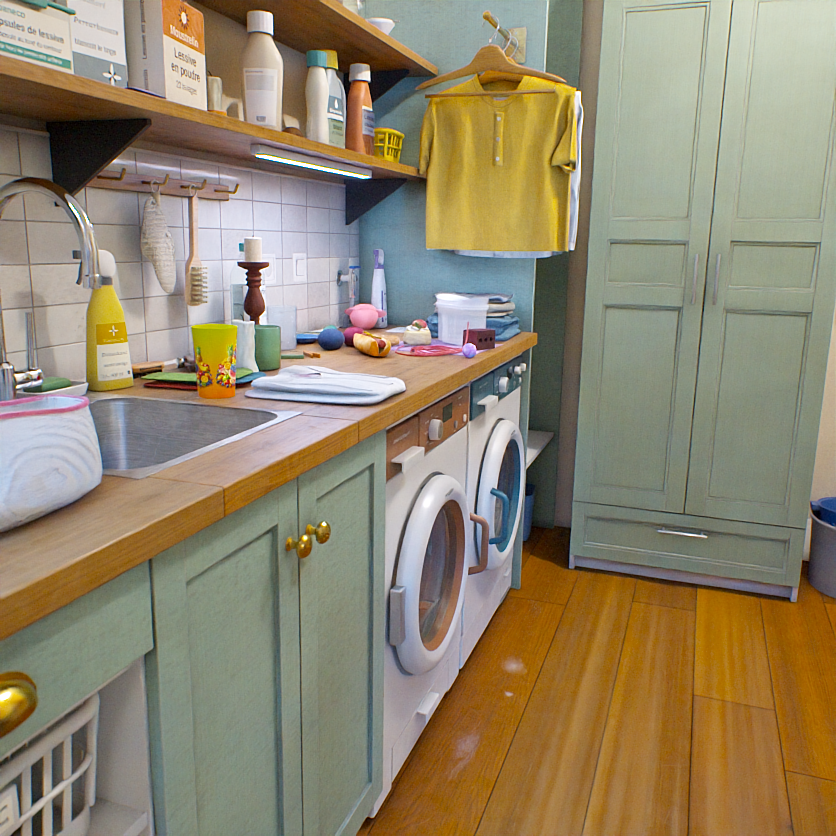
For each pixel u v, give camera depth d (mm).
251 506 1014
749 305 2564
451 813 1681
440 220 2436
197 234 1782
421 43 2520
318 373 1531
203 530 917
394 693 1684
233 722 1035
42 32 1124
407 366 1825
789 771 1840
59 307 1482
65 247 1483
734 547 2736
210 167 1885
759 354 2588
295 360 1882
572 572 2927
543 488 3352
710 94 2483
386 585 1580
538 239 2354
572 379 3262
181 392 1466
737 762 1867
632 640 2431
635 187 2614
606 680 2205
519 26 2413
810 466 2598
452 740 1926
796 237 2482
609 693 2141
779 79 2419
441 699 2097
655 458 2764
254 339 1700
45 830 799
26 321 1282
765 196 2493
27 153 1384
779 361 2572
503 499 2164
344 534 1320
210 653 969
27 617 654
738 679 2225
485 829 1637
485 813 1683
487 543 1980
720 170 2515
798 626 2545
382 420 1360
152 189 1629
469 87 2324
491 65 2166
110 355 1461
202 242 1881
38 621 693
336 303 2593
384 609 1509
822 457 3005
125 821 887
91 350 1446
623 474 2812
